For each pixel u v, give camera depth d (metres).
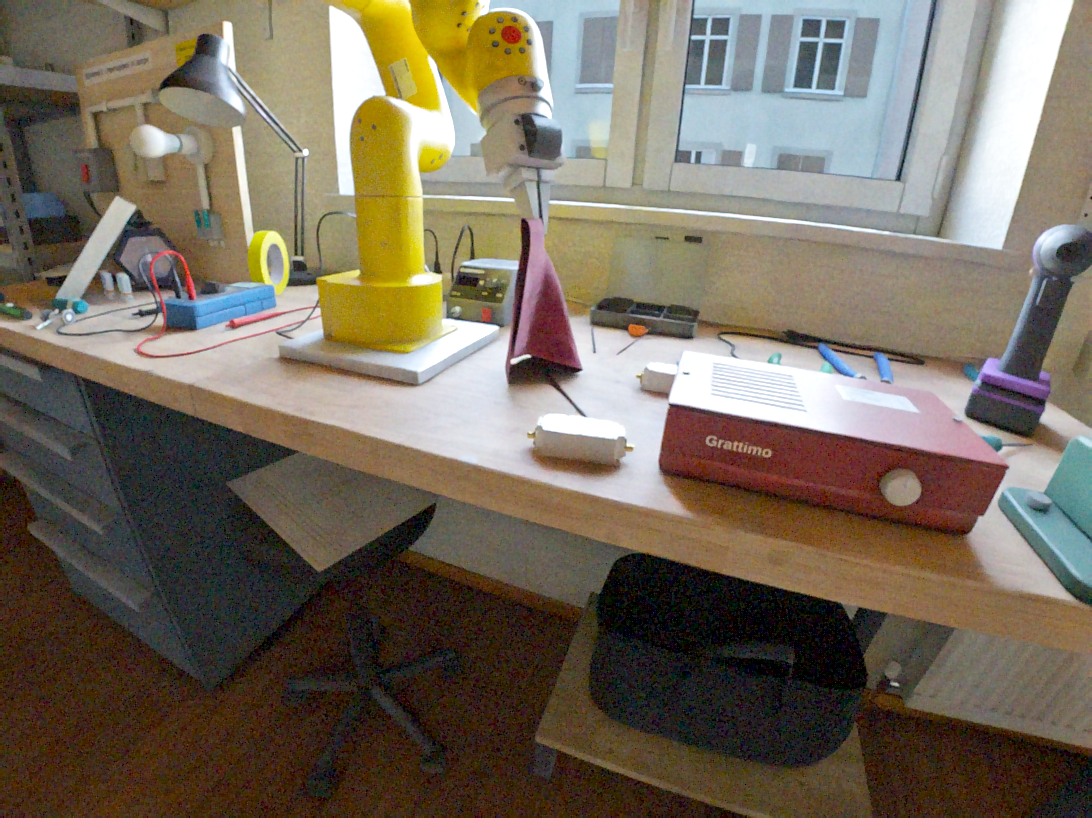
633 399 0.489
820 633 0.846
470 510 1.251
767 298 0.806
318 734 0.917
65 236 1.136
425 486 0.383
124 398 0.716
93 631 1.067
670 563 0.924
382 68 0.575
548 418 0.382
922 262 0.695
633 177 1.045
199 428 0.858
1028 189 0.603
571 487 0.334
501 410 0.448
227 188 0.869
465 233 0.972
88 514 0.763
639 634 1.002
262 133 1.068
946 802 0.788
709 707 0.706
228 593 0.977
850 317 0.765
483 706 1.010
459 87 0.496
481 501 0.366
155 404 0.768
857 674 0.695
